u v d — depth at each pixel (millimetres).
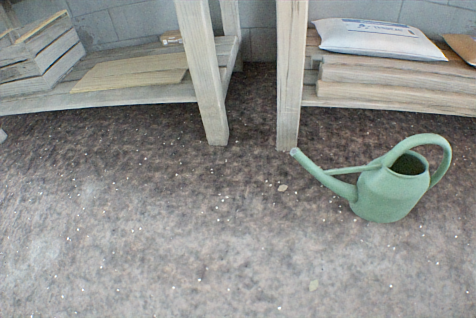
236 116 1047
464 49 842
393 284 571
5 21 1038
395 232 666
